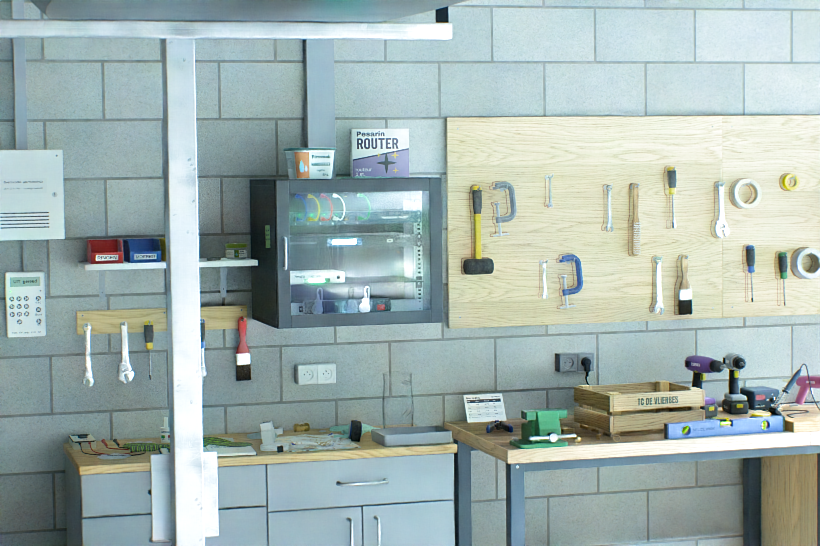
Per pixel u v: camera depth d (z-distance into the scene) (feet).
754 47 22.668
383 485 19.926
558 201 21.990
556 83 21.971
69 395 20.561
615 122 22.139
